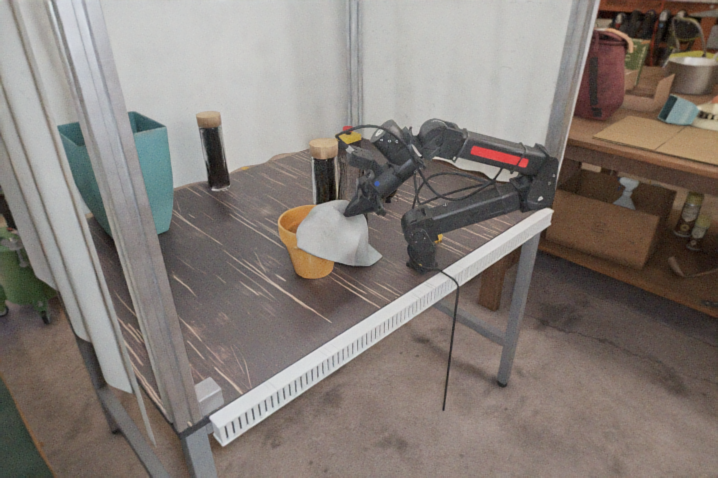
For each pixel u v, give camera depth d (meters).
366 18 1.722
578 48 1.201
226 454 1.571
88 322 0.766
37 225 0.821
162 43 1.344
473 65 1.494
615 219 1.967
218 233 1.282
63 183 0.616
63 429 1.657
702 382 1.823
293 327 0.959
